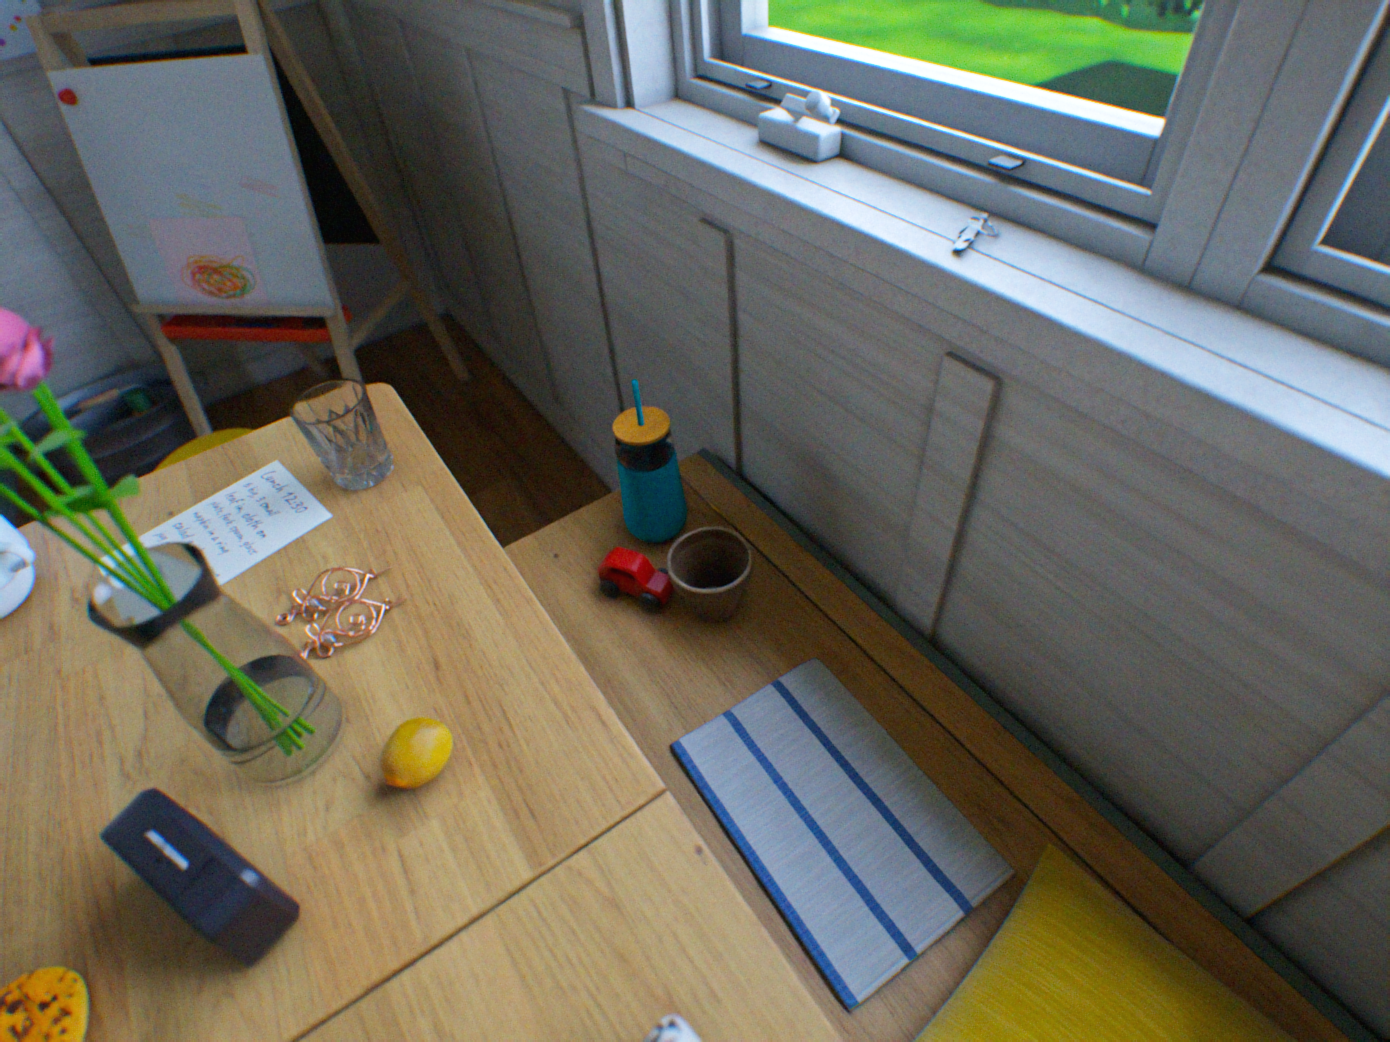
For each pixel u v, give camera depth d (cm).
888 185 74.3
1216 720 63.9
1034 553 73.8
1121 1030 55.9
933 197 71.4
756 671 94.0
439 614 67.5
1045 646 78.7
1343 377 47.3
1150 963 60.1
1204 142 50.9
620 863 50.5
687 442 136.0
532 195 145.1
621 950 46.7
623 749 56.5
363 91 209.2
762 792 82.2
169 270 168.0
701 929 47.1
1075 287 57.7
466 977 46.2
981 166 69.4
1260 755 61.6
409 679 62.7
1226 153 50.0
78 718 62.6
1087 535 67.0
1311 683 54.9
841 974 68.8
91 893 51.8
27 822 56.0
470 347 244.0
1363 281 48.0
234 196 155.1
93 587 73.7
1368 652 50.2
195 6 136.5
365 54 199.8
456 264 224.7
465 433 210.9
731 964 45.6
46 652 68.1
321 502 80.0
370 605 66.9
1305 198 48.6
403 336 253.0
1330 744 55.3
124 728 61.5
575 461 197.9
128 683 64.8
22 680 66.0
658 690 93.3
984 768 82.6
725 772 84.2
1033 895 67.3
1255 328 51.9
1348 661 51.7
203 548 76.3
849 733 86.3
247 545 76.0
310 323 175.3
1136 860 74.2
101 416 213.0
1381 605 48.2
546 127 125.2
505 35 119.8
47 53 146.7
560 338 171.4
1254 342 50.7
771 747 85.9
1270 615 55.3
